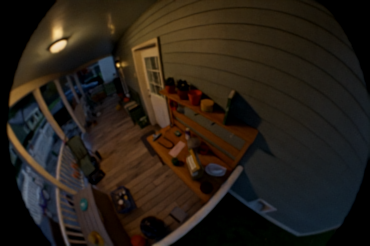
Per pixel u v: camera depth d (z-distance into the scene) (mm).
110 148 2258
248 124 705
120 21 791
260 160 755
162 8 594
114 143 2392
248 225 993
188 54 782
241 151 818
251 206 1165
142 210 1271
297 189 478
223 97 766
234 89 656
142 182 1677
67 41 381
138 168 1899
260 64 438
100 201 976
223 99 774
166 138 1386
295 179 489
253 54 430
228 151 977
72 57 1071
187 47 737
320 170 280
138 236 813
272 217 858
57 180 556
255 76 497
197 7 430
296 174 480
